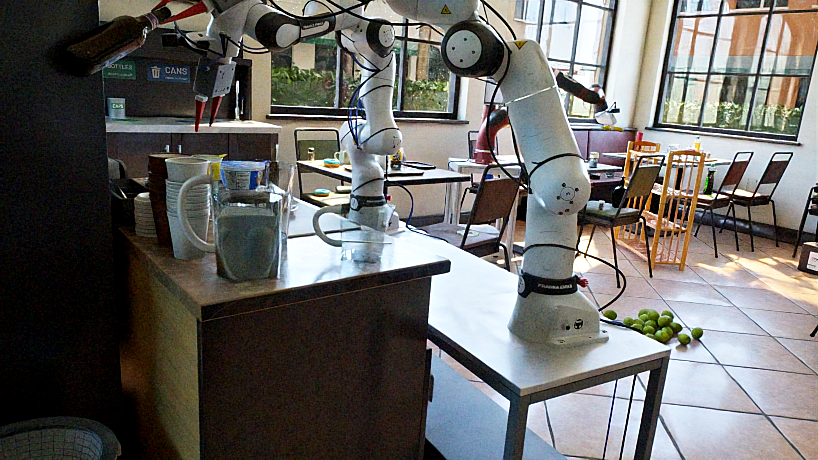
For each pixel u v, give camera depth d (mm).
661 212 4203
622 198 3769
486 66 1091
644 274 4154
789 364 2827
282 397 985
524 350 1177
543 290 1202
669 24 6280
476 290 1514
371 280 1033
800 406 2425
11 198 1013
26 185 1023
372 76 1838
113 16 3114
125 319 1253
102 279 1140
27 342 1081
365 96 1881
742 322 3347
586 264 4302
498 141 5273
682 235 5516
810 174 5328
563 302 1211
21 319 1066
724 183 4734
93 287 1133
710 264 4552
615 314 3200
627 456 1995
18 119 993
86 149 1070
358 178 1934
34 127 1011
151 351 1106
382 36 1753
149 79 3268
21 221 1031
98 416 1196
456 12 1121
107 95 3155
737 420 2279
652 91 6416
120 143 2798
